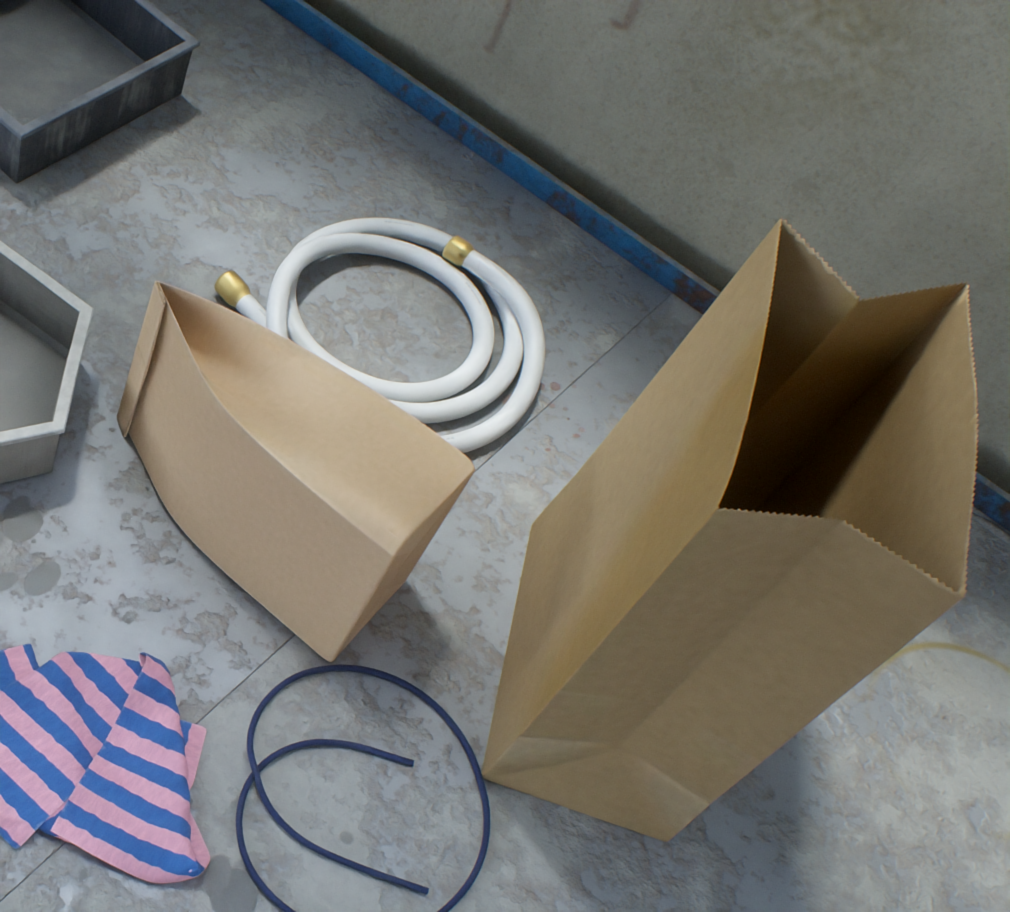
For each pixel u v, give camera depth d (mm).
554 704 932
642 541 878
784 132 1207
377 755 1033
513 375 1220
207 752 1022
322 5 1487
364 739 1041
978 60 1067
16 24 1399
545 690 954
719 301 917
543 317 1279
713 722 906
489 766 1020
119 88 1286
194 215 1298
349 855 993
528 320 1231
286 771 1021
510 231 1332
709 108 1244
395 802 1018
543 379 1241
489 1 1340
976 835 1054
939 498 801
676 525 819
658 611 830
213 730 1032
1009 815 1066
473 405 1196
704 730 916
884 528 855
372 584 971
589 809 1024
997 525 1207
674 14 1217
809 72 1163
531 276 1305
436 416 1187
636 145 1317
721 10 1186
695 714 911
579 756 990
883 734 1091
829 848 1036
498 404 1221
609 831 1024
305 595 1037
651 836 1023
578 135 1355
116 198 1299
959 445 802
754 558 781
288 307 1229
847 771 1071
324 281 1273
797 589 796
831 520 750
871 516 878
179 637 1068
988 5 1041
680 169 1298
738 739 903
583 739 972
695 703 905
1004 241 1130
